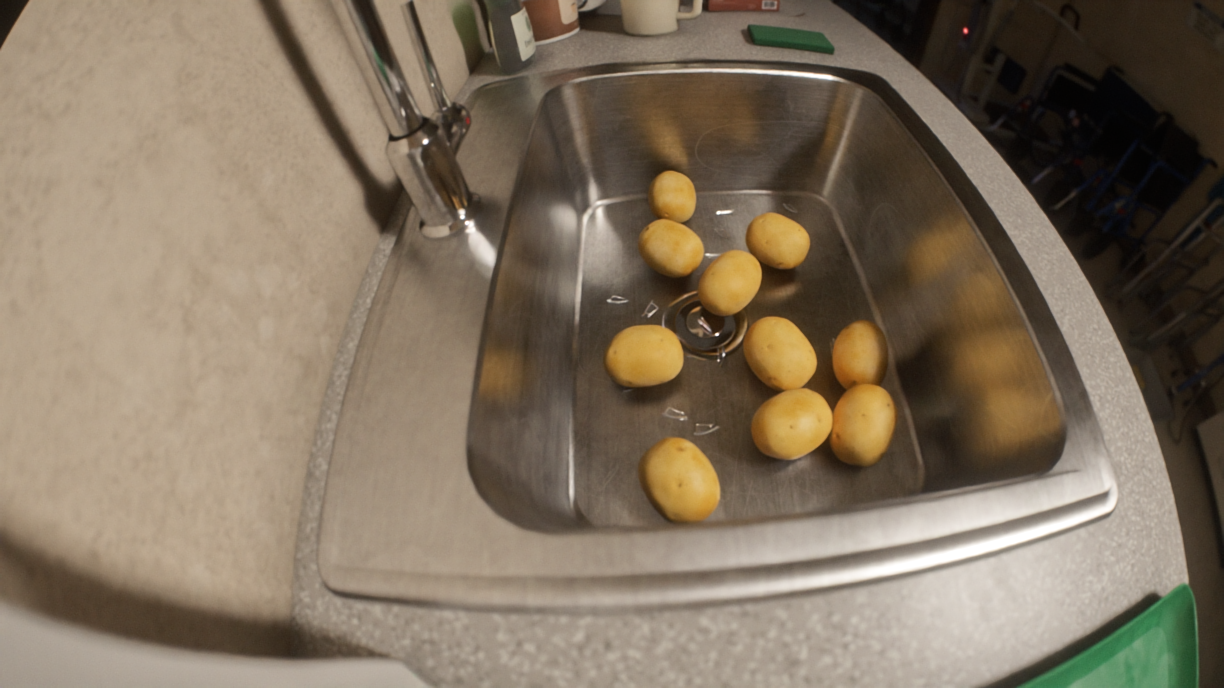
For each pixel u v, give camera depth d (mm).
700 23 460
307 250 206
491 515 193
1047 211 1625
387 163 284
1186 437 1066
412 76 294
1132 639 136
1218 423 866
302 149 183
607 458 384
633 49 414
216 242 132
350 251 251
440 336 237
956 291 305
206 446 133
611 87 389
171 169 92
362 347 235
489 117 349
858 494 361
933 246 327
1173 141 730
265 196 161
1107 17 906
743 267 396
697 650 168
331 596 177
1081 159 1248
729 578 177
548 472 326
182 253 111
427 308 247
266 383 177
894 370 410
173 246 105
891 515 186
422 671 164
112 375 78
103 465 72
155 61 55
